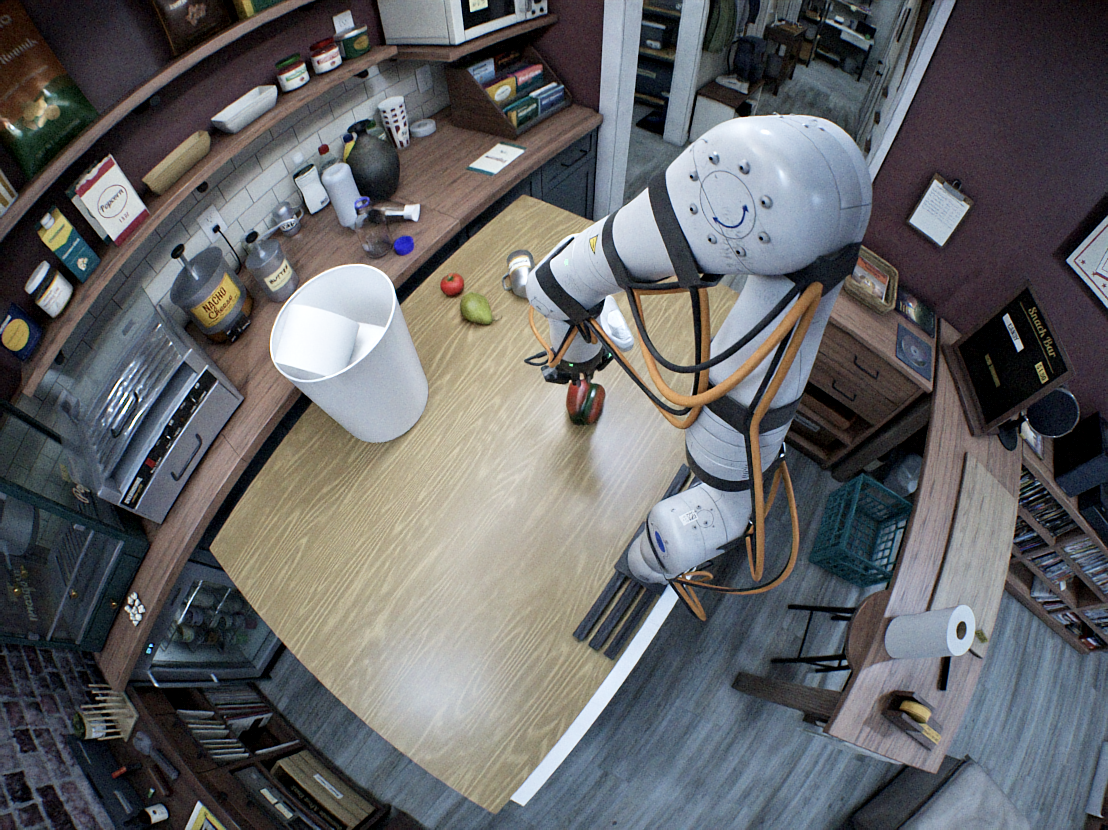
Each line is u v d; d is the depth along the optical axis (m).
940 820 0.728
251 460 0.939
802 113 3.329
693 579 1.639
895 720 0.673
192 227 0.892
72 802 0.357
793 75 3.905
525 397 0.966
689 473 0.896
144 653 0.712
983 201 0.776
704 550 0.500
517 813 1.242
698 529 0.497
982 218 0.818
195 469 0.859
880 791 1.139
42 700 0.506
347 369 0.649
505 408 0.956
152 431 0.704
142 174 0.643
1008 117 0.524
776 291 0.283
